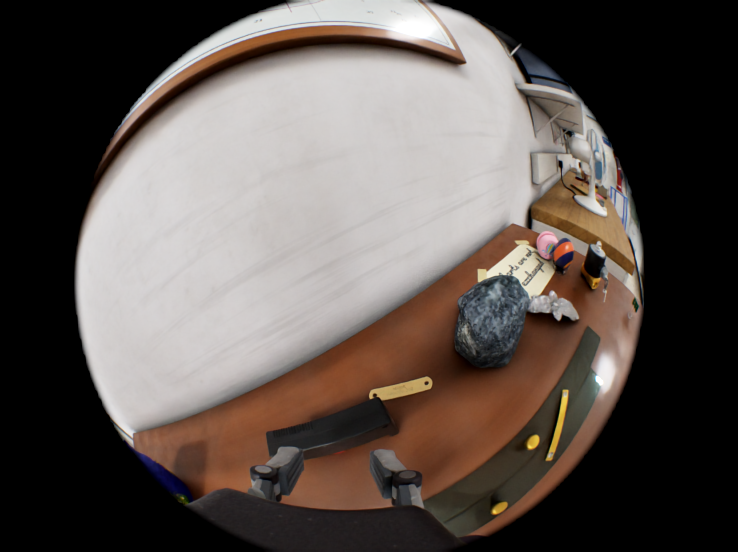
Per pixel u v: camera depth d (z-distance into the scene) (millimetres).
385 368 219
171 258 135
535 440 76
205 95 79
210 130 105
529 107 278
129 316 114
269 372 251
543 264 252
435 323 248
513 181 350
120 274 95
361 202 212
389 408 178
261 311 210
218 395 222
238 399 219
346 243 226
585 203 327
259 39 53
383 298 290
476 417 138
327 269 228
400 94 165
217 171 129
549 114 347
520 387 139
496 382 157
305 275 218
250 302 199
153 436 126
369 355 240
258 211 166
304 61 105
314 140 159
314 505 95
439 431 142
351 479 121
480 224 337
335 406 194
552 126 415
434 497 83
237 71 80
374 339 257
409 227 258
